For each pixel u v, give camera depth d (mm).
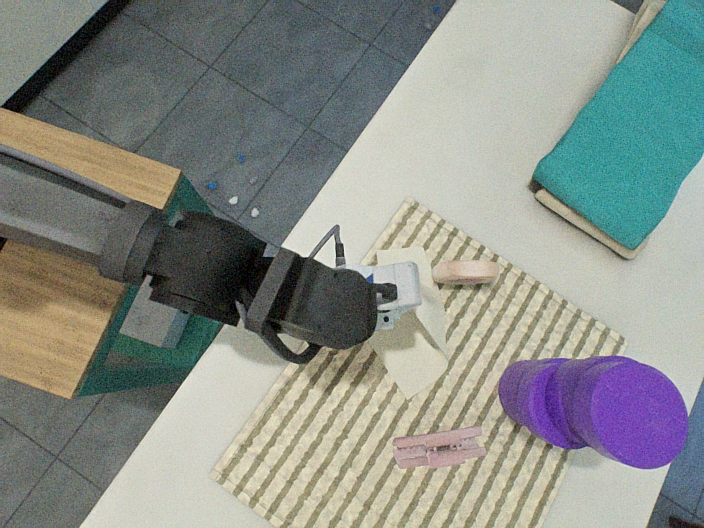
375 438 528
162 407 1203
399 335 559
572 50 695
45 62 1365
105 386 634
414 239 593
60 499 1131
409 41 1559
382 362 550
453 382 551
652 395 354
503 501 521
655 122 593
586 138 579
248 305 293
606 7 722
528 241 610
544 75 680
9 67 1206
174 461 509
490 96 663
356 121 1465
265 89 1467
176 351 1100
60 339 568
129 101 1419
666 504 1242
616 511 532
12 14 1136
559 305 586
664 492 1250
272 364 543
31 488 1132
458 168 629
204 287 289
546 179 573
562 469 535
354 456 521
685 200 645
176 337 1080
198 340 1110
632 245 561
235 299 326
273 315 286
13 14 1138
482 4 704
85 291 585
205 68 1469
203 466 510
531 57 686
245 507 503
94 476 1150
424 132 639
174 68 1460
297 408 529
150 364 834
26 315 572
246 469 509
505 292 585
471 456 493
